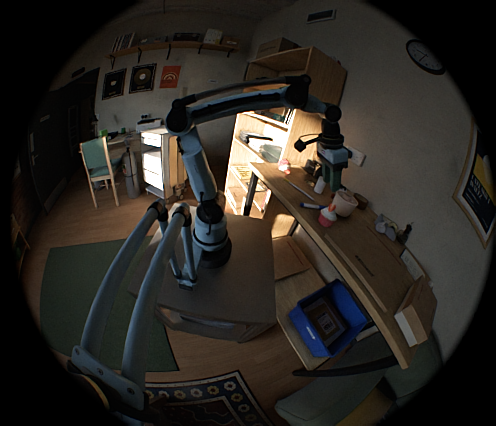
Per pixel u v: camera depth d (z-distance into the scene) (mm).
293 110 857
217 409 389
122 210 1508
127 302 813
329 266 1155
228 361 724
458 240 245
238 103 263
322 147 352
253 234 701
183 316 719
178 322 753
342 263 409
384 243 514
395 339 200
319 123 888
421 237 492
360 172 837
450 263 281
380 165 696
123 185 1878
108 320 621
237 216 773
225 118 2359
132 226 1386
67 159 1411
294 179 800
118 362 408
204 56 1441
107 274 94
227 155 2858
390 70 358
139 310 83
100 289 78
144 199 1757
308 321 685
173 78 1604
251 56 1649
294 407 298
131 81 1255
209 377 595
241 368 696
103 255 1004
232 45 1364
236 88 224
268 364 743
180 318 778
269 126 1595
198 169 354
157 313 525
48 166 738
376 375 259
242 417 355
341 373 352
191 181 377
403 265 425
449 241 308
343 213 597
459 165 199
